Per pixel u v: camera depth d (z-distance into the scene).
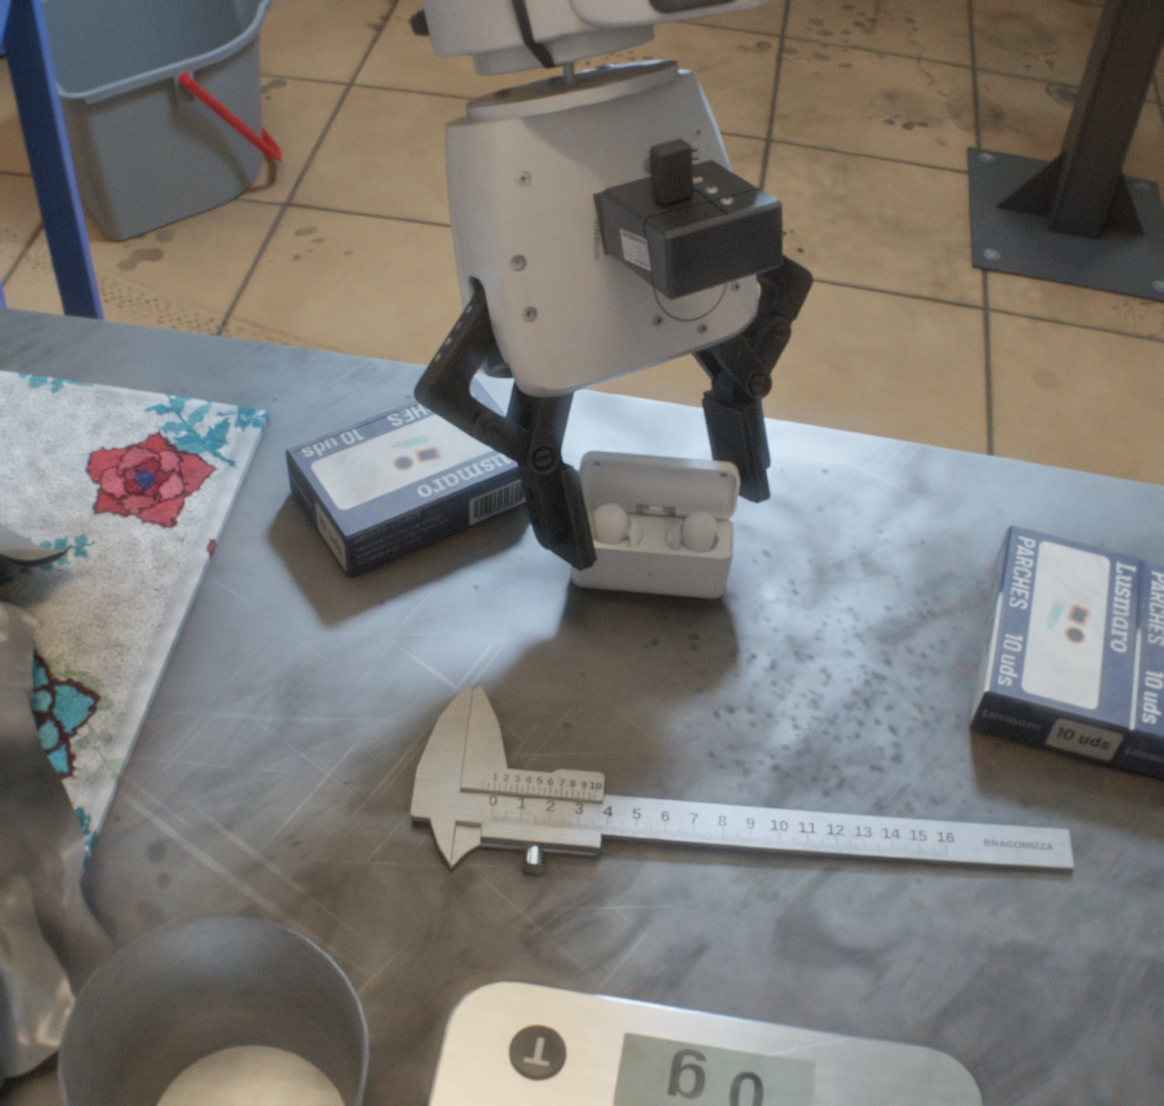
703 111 0.510
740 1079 0.444
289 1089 0.449
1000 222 2.208
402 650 0.566
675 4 0.451
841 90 2.435
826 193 2.235
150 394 0.643
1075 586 0.573
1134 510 0.636
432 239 2.106
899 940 0.497
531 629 0.576
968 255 2.157
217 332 1.959
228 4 2.111
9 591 0.568
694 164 0.477
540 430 0.526
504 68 0.483
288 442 0.634
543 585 0.590
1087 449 1.904
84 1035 0.393
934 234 2.185
